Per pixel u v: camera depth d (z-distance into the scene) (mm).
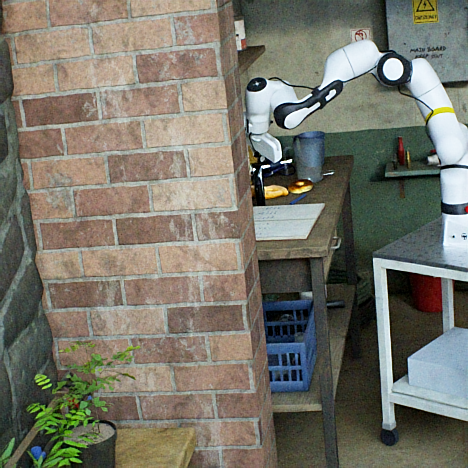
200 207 3019
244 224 3090
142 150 3006
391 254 3774
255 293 3206
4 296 2893
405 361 4711
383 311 3852
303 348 3702
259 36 5305
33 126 3044
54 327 3199
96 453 2726
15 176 3017
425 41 5003
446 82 5200
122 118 2991
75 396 2643
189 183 3007
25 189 3099
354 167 5395
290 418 4324
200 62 2911
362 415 4269
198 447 3220
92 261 3121
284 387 3754
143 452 2936
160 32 2908
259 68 5348
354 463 3908
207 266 3062
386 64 3616
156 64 2934
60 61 2979
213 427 3193
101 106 2993
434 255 3708
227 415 3174
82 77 2980
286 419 4320
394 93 5261
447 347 3960
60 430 2520
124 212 3063
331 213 3803
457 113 5230
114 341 3176
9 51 2998
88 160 3042
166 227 3053
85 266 3129
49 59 2983
